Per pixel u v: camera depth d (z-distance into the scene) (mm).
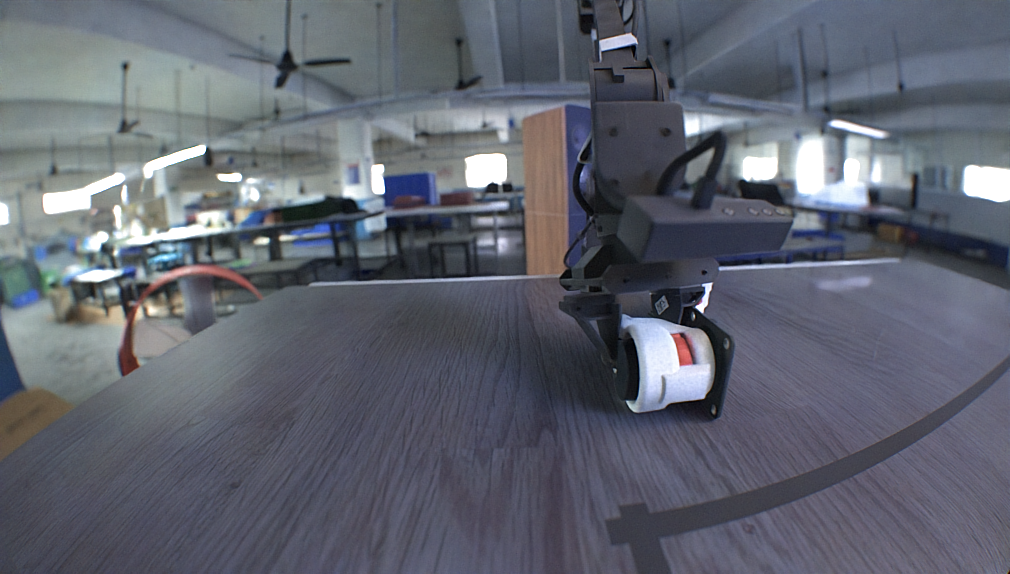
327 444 221
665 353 219
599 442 220
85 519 92
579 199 300
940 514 70
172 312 2526
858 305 380
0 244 2875
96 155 4311
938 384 169
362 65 4537
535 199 1582
